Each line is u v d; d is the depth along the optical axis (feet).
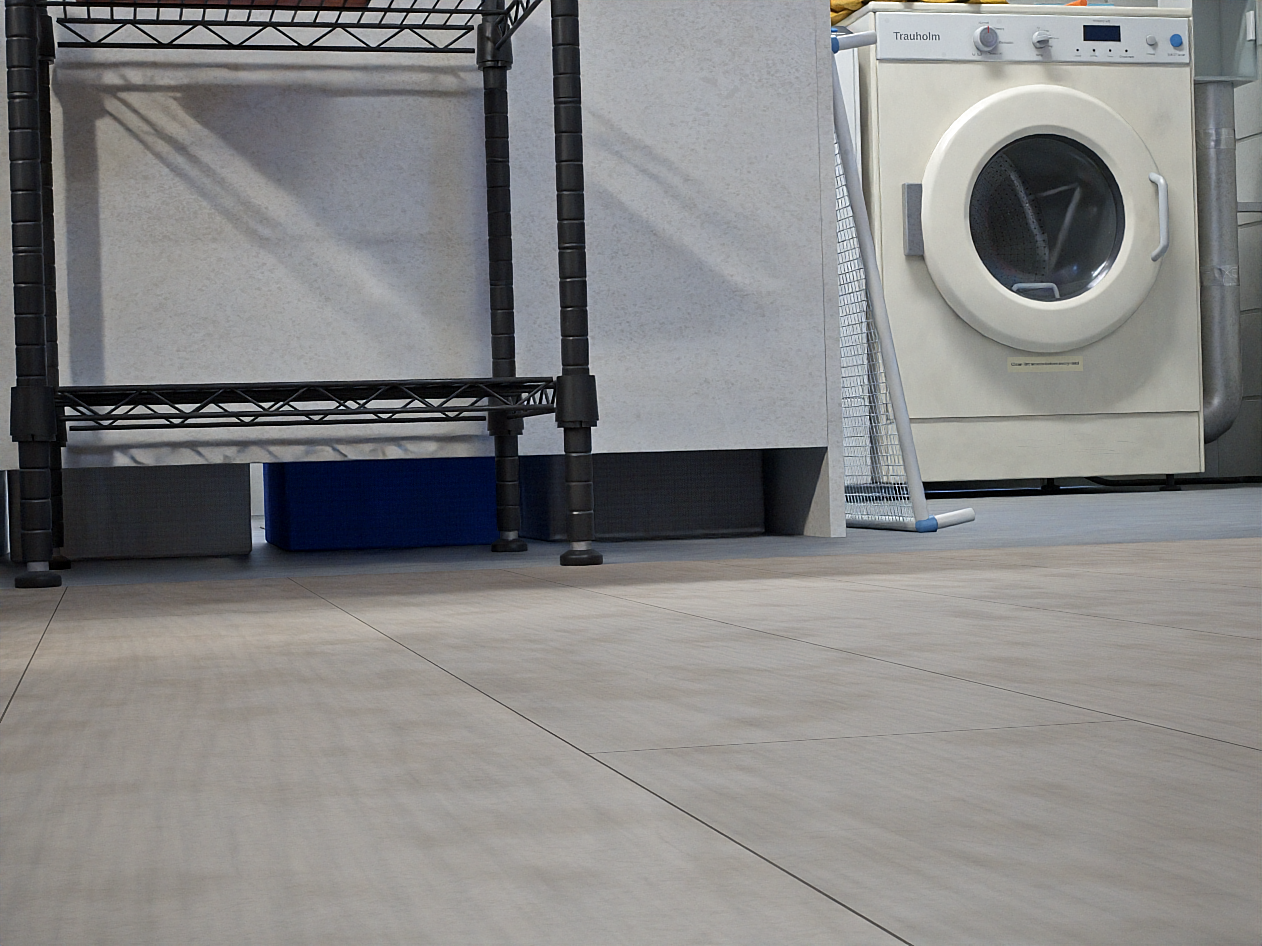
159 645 3.689
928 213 13.657
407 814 1.796
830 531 7.770
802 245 7.747
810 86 7.756
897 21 13.727
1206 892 1.385
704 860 1.548
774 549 6.871
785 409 7.730
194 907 1.434
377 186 7.397
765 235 7.715
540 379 6.174
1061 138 13.911
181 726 2.479
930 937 1.279
